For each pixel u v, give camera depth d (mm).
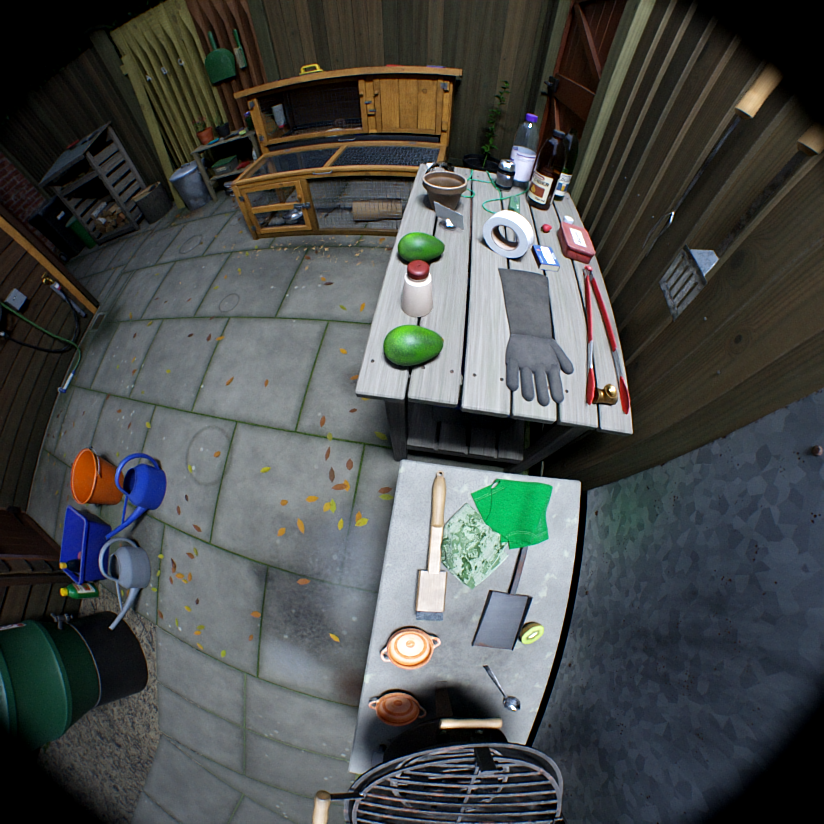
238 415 1320
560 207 771
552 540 663
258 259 1680
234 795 592
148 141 1413
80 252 2228
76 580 791
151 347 1486
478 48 941
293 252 1680
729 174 190
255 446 1270
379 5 719
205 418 1317
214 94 1197
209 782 605
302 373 1385
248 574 1081
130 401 1361
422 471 729
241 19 707
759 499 184
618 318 631
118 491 1130
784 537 137
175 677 847
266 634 990
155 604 986
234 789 609
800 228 119
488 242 657
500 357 568
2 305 727
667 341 444
